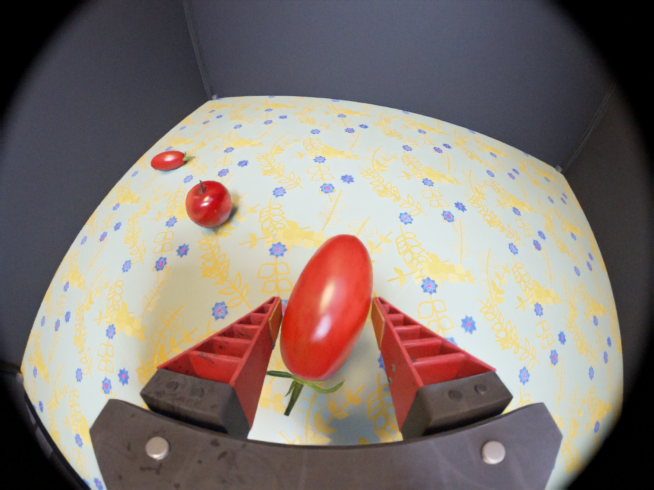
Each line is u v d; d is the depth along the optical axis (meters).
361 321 0.109
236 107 0.608
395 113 0.562
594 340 0.195
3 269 0.144
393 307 0.107
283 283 0.290
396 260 0.306
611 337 0.183
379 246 0.319
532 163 0.475
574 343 0.204
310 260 0.124
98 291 0.275
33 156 0.182
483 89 0.422
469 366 0.062
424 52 0.407
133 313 0.260
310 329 0.101
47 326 0.223
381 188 0.384
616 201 0.238
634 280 0.167
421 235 0.328
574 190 0.412
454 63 0.399
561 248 0.309
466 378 0.052
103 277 0.291
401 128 0.510
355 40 0.435
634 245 0.176
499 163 0.452
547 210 0.367
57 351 0.202
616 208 0.239
